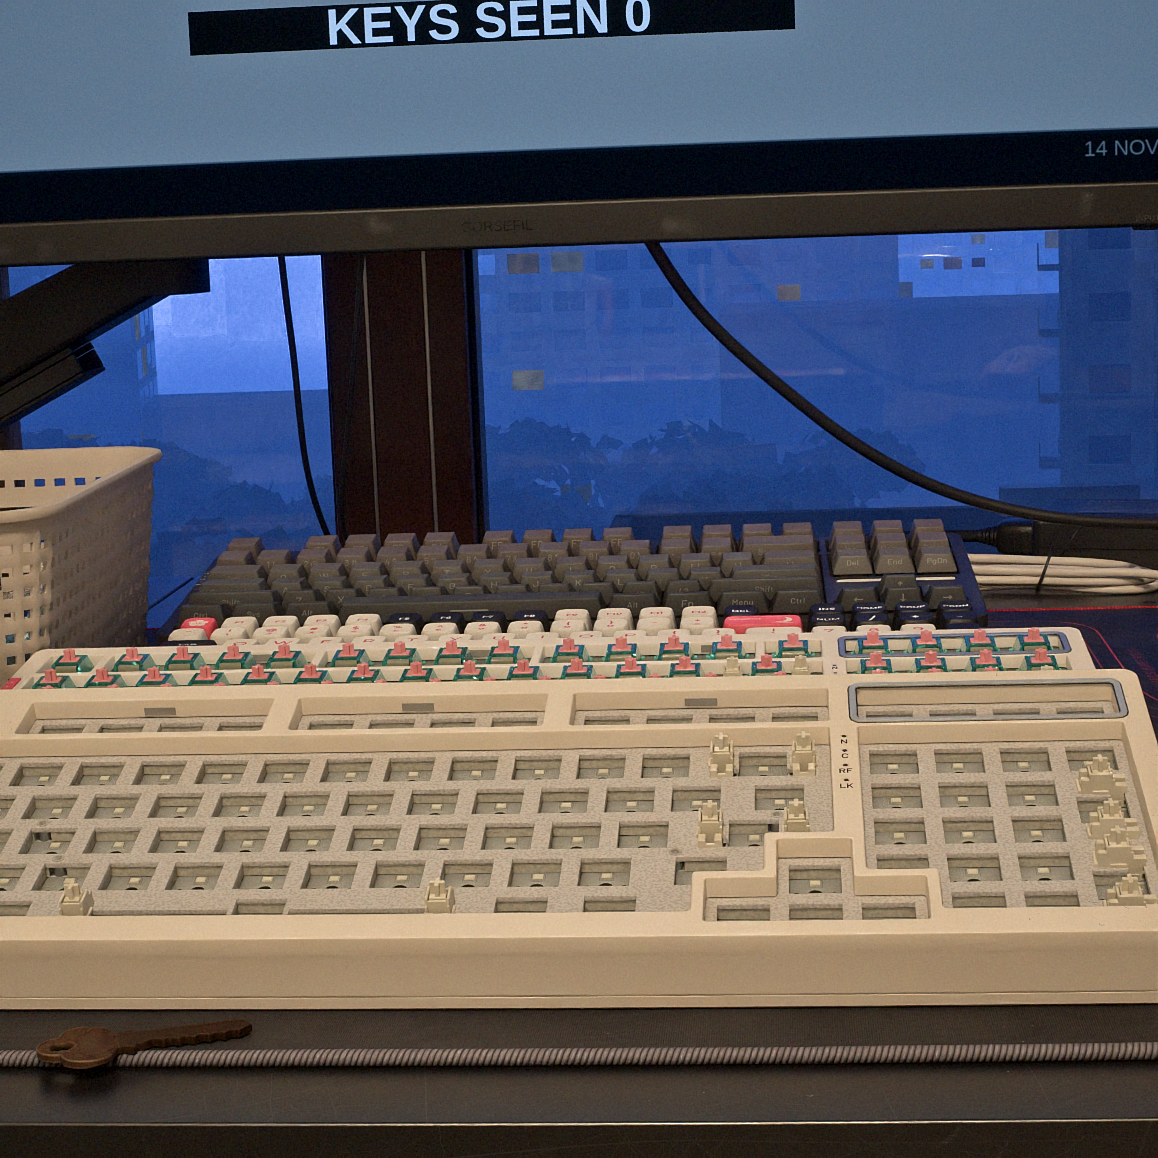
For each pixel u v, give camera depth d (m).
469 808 0.672
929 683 0.708
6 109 1.096
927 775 0.673
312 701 0.726
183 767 0.708
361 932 0.606
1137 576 1.174
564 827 0.663
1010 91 1.058
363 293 1.514
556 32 1.069
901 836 0.653
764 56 1.064
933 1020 0.590
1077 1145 0.533
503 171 1.083
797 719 0.713
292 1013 0.613
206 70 1.086
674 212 1.079
